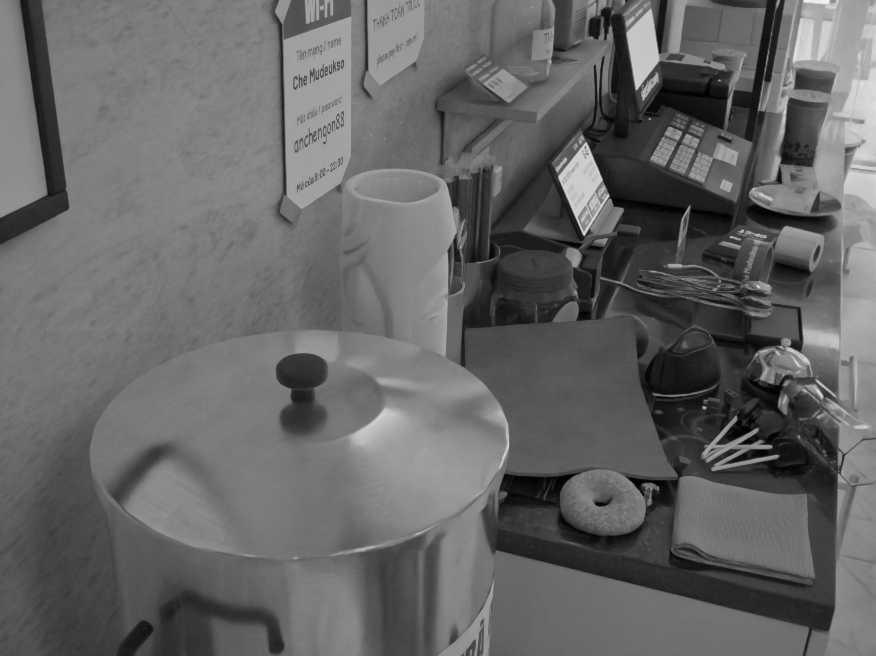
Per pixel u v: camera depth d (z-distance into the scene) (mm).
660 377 1231
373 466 589
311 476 577
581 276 1418
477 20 1465
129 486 579
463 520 580
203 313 885
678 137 1955
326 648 570
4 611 702
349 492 571
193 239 849
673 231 1728
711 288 1530
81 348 732
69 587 770
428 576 581
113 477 588
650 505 1053
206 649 577
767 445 1133
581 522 1000
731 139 2048
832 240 1716
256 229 949
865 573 2348
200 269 868
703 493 1057
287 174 980
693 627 990
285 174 985
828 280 1570
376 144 1189
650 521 1030
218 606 560
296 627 561
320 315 1124
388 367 688
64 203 656
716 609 972
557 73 1503
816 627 941
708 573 963
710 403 1211
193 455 593
